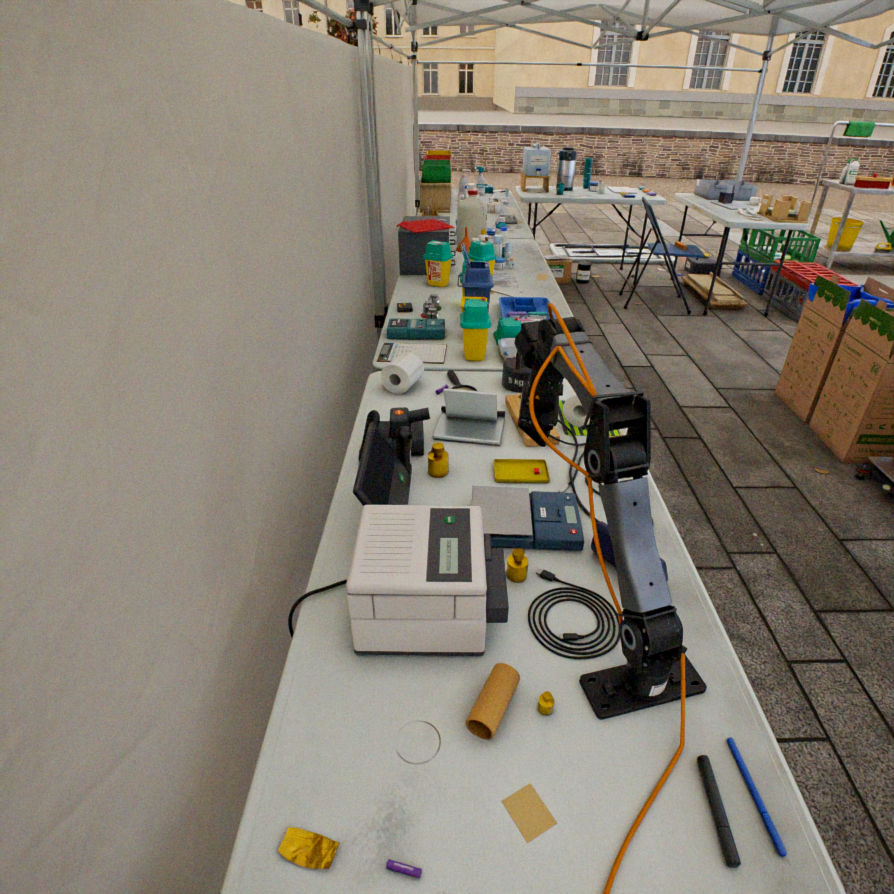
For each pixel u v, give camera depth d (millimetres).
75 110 570
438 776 774
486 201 4456
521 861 686
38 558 527
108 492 634
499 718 815
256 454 1141
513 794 754
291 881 665
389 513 989
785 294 4510
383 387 1754
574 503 1231
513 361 1744
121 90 649
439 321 2106
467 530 954
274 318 1248
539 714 853
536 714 853
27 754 519
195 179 850
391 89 3404
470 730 823
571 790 759
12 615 500
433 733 827
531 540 1141
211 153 903
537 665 926
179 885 788
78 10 567
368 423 1383
